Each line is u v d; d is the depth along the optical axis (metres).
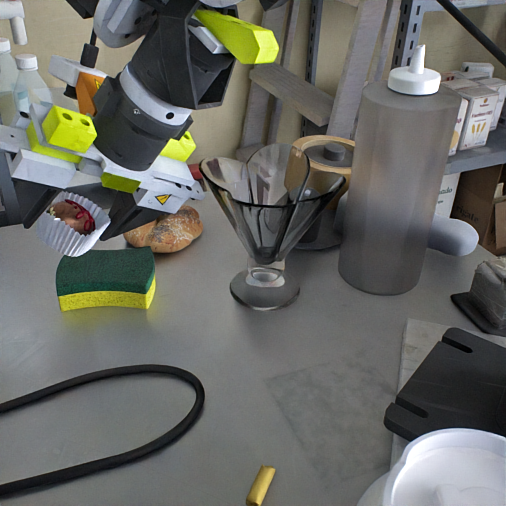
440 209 2.107
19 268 0.610
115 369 0.485
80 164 0.468
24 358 0.502
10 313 0.550
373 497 0.188
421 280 0.613
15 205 0.817
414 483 0.177
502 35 2.166
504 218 2.012
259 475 0.403
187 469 0.416
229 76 0.465
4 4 0.794
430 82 0.493
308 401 0.471
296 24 1.807
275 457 0.426
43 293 0.576
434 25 2.020
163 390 0.476
